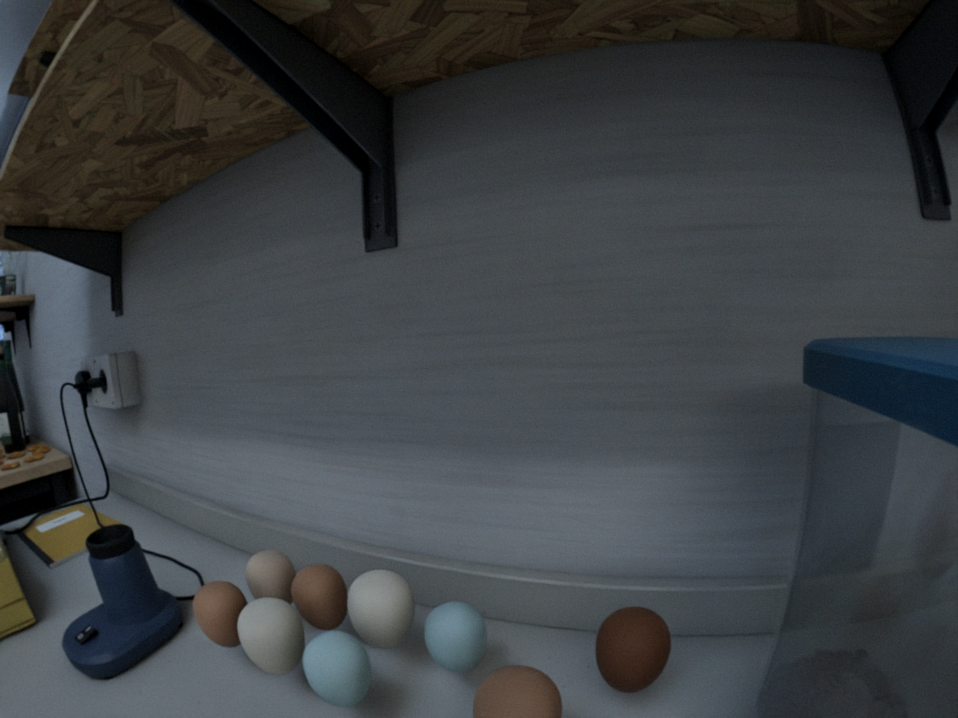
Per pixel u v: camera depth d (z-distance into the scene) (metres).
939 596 0.181
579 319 0.284
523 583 0.303
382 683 0.244
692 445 0.268
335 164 0.336
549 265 0.286
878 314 0.210
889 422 0.213
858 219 0.207
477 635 0.222
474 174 0.296
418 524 0.351
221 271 0.403
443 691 0.238
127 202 0.395
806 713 0.137
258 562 0.276
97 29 0.124
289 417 0.388
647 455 0.279
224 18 0.163
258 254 0.379
